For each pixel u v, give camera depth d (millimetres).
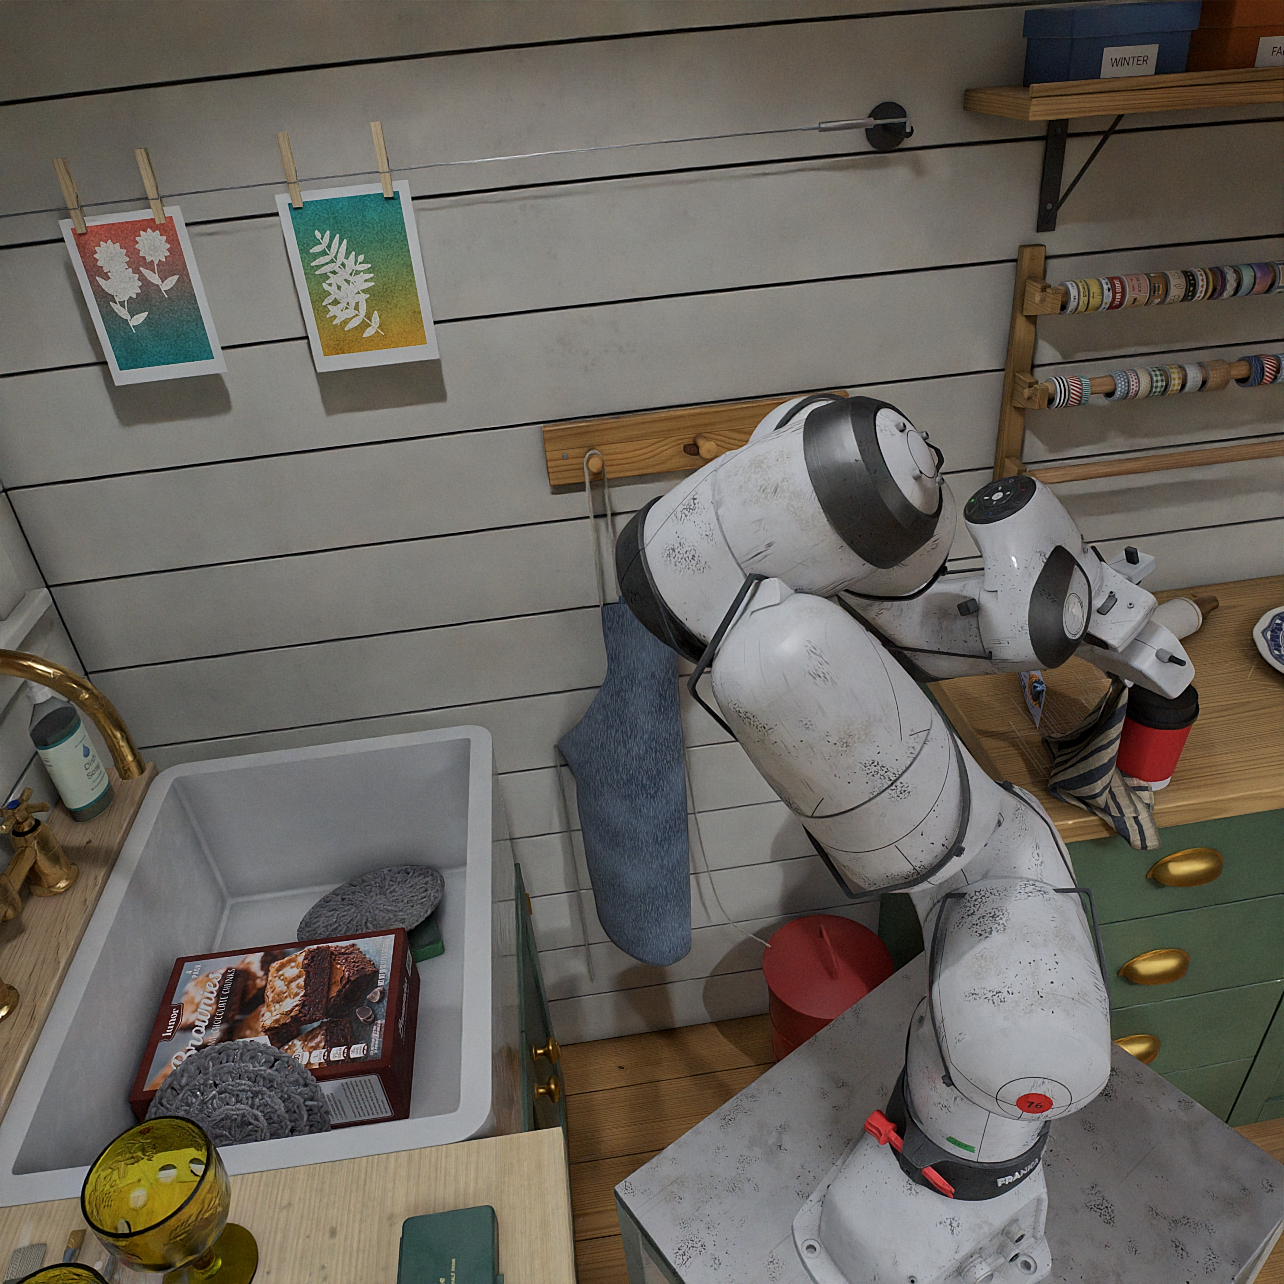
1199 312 1293
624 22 1042
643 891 1517
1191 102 992
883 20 1070
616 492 1328
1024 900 635
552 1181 799
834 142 1130
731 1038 1920
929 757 572
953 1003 608
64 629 1329
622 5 1033
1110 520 1447
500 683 1467
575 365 1231
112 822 1207
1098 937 632
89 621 1331
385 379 1211
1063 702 1309
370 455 1259
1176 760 1133
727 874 1735
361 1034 1087
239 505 1272
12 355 1140
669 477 1326
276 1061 1065
